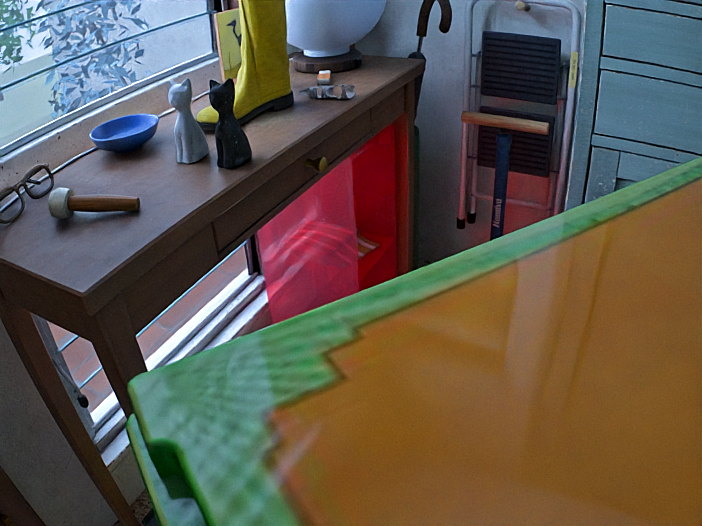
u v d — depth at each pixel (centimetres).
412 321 39.5
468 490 27.7
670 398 31.4
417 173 152.0
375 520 26.6
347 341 38.1
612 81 92.4
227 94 66.4
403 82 107.1
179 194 65.9
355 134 99.3
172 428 32.1
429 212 173.5
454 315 39.8
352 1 96.2
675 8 79.9
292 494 28.1
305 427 32.0
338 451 30.4
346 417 32.5
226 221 71.7
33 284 54.1
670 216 50.0
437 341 37.6
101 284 51.4
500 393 33.3
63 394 80.7
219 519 26.8
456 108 151.5
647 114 92.3
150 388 35.0
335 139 93.1
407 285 43.1
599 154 100.9
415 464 29.4
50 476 87.9
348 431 31.6
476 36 137.9
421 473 28.9
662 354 34.7
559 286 41.9
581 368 34.4
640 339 36.2
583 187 105.9
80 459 88.5
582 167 103.9
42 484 86.2
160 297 63.3
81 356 150.7
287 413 33.0
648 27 84.1
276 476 29.1
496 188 138.2
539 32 129.8
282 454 30.4
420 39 127.1
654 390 32.1
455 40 141.0
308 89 94.4
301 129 81.7
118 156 78.6
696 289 40.3
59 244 57.8
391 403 33.2
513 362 35.4
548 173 142.7
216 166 72.2
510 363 35.4
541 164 142.1
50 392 78.1
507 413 31.9
